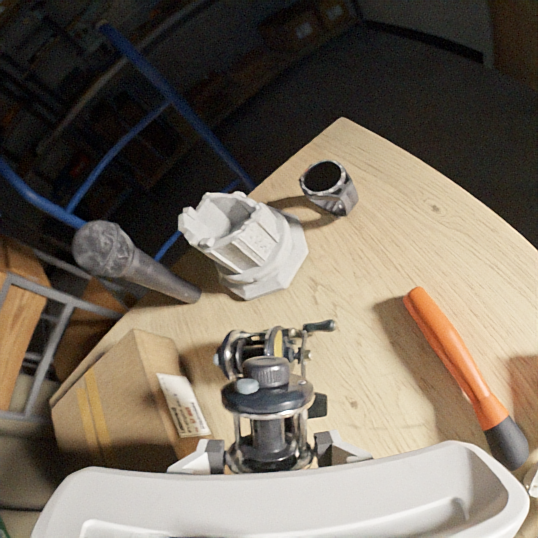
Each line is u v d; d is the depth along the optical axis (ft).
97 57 3.857
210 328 1.106
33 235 7.218
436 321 0.686
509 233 0.719
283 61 5.742
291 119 5.577
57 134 4.188
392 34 5.296
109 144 6.612
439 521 0.232
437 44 4.474
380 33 5.504
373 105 4.747
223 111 5.929
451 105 3.989
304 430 0.500
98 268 0.766
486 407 0.552
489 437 0.528
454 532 0.192
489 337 0.667
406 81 4.604
